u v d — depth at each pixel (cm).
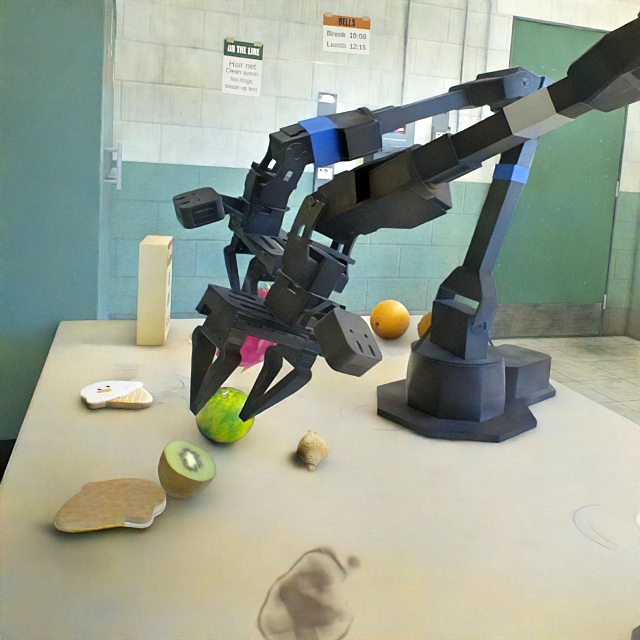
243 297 57.0
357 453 71.5
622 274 447.7
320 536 55.0
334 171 371.1
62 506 54.1
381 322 117.5
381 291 390.1
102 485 58.6
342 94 366.9
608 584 51.0
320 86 362.2
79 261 147.9
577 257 433.9
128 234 338.9
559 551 55.1
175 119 339.3
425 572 51.0
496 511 61.0
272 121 355.9
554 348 408.7
